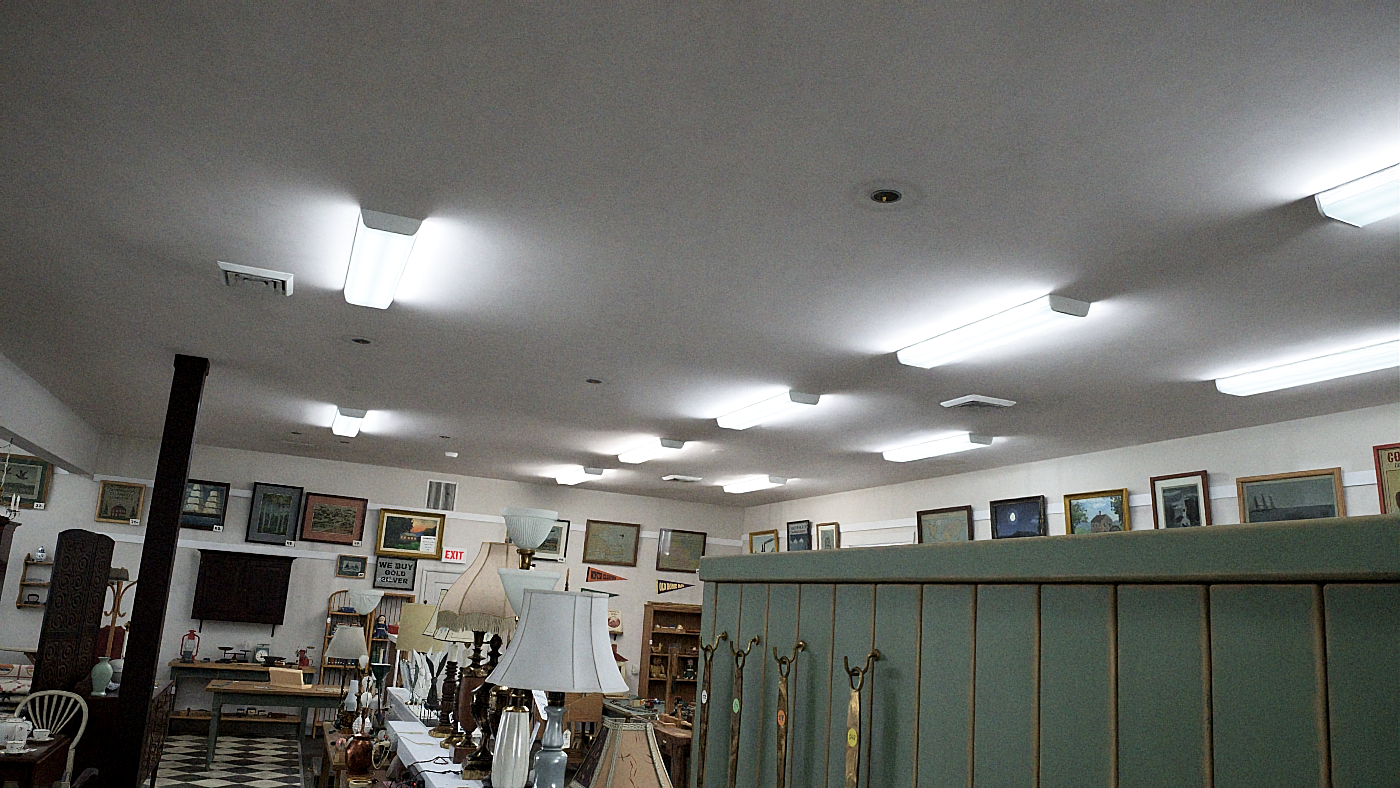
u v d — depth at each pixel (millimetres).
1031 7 2367
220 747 10190
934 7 2398
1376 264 3768
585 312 5172
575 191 3645
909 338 5236
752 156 3267
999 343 4967
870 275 4320
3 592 10583
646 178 3493
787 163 3300
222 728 11204
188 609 11285
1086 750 786
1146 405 6365
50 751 5522
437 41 2698
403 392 7623
